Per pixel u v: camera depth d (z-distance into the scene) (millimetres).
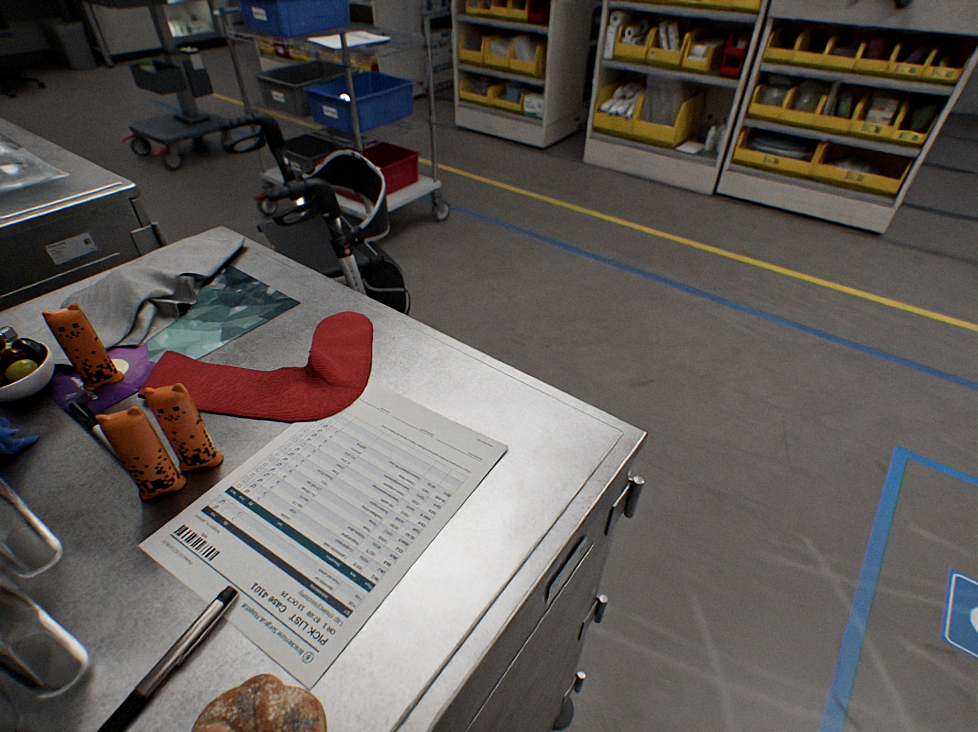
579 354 2292
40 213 1004
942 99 2976
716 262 2868
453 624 447
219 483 550
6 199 1035
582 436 602
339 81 2743
